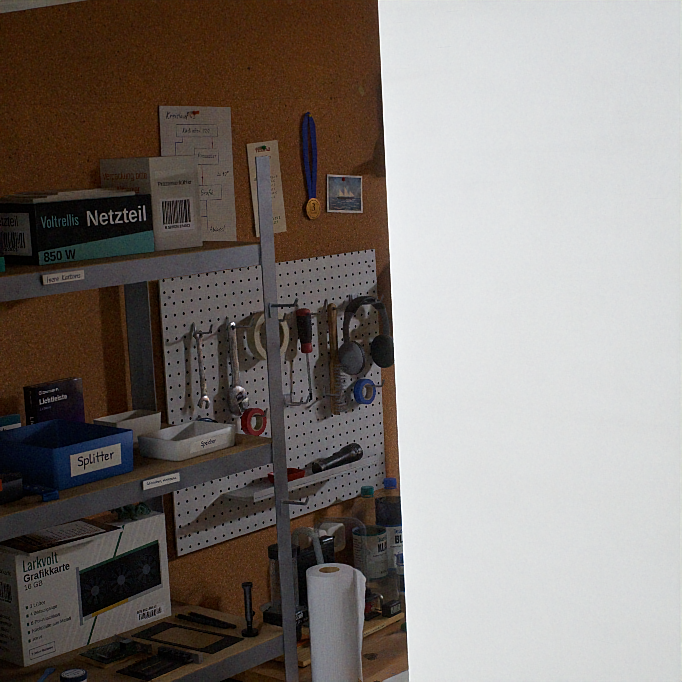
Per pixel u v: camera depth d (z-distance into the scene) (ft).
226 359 10.714
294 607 9.466
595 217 3.170
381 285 12.118
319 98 11.428
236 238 10.795
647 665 3.240
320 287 11.442
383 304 11.775
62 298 9.655
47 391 9.217
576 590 3.336
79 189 8.751
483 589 3.511
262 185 9.039
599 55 3.110
